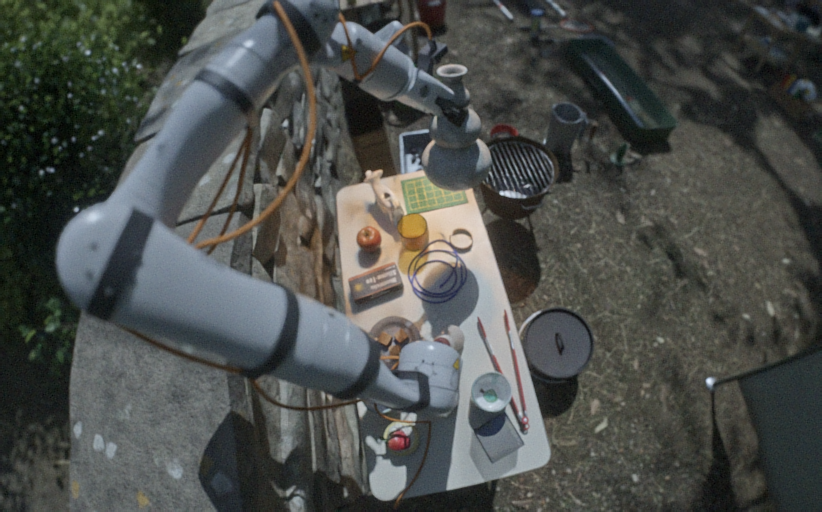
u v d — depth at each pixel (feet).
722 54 7.603
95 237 0.594
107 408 1.401
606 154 5.842
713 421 3.660
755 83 6.961
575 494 3.525
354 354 1.175
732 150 5.777
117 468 1.254
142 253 0.682
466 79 7.063
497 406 2.390
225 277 0.869
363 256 3.103
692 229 5.016
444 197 3.325
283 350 0.974
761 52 6.790
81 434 1.328
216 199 1.005
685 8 9.057
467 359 2.626
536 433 2.329
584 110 6.414
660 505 3.303
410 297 2.893
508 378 2.534
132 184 0.831
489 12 8.622
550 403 4.057
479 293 2.866
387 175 5.250
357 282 2.865
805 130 6.094
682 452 3.550
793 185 5.308
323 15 1.020
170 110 2.592
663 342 4.248
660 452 3.610
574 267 4.878
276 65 0.983
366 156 4.788
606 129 6.120
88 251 0.582
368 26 7.489
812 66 7.656
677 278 4.656
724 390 3.822
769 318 4.181
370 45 1.295
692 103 6.492
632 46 7.582
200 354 1.540
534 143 4.453
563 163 5.790
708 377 3.943
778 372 2.715
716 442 3.520
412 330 2.707
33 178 2.634
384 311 2.852
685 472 3.437
